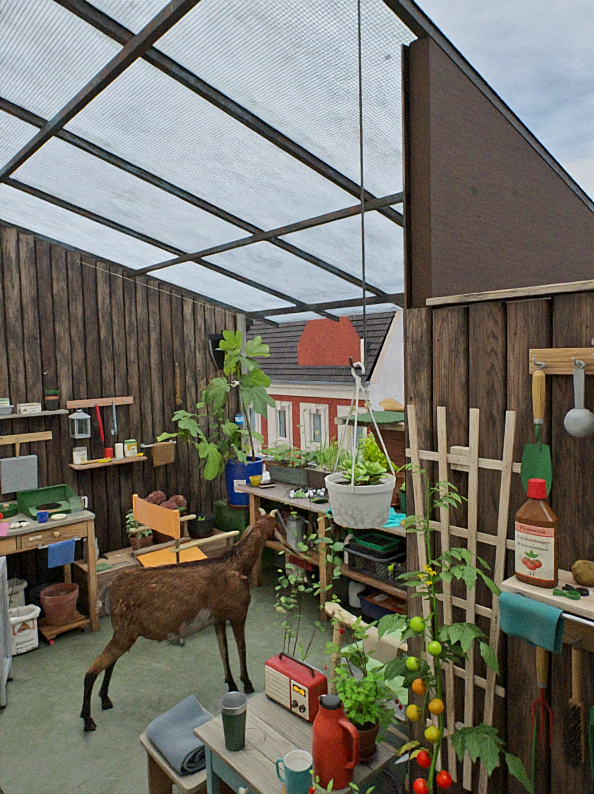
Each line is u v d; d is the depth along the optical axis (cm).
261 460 473.5
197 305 485.5
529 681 142.3
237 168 256.3
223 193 284.5
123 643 272.3
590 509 128.9
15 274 388.1
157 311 460.6
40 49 196.1
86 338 422.8
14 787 239.7
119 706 293.9
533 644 119.9
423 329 160.1
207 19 168.5
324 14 158.9
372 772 167.2
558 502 134.3
